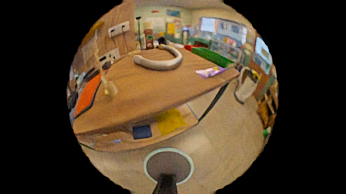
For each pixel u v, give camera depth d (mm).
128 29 271
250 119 684
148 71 157
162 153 417
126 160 407
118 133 144
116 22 164
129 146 438
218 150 514
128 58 270
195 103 1004
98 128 55
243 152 334
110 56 276
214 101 390
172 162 362
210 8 668
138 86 120
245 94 826
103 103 89
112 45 307
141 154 513
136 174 297
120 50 385
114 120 71
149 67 155
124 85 123
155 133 563
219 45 1526
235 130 642
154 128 596
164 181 167
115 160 344
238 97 1003
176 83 125
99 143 324
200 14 1283
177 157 394
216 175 251
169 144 627
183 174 273
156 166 327
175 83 125
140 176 289
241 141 486
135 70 166
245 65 1115
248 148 327
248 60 932
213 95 1116
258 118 617
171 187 101
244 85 820
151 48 339
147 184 211
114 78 146
